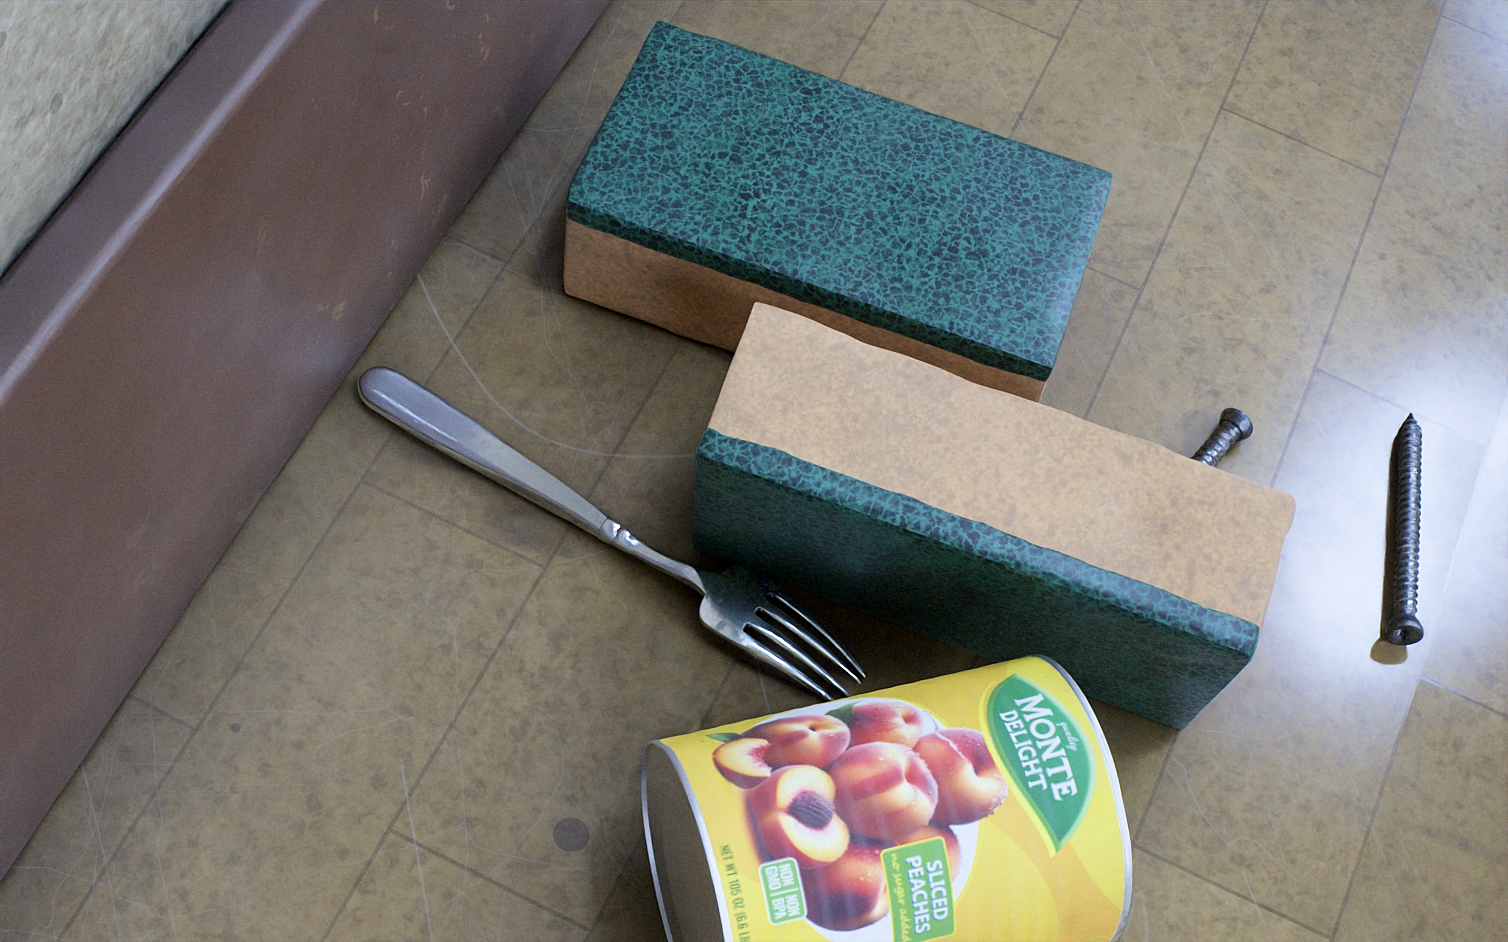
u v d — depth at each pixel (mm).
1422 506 639
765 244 615
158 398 513
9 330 447
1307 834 581
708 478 554
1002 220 624
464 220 672
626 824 572
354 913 554
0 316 449
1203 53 730
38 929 547
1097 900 507
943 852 495
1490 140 720
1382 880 575
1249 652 522
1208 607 525
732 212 620
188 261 496
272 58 492
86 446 487
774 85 646
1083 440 540
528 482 615
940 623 588
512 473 616
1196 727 596
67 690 536
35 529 480
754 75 648
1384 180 706
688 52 651
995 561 531
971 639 591
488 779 576
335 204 566
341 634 596
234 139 490
